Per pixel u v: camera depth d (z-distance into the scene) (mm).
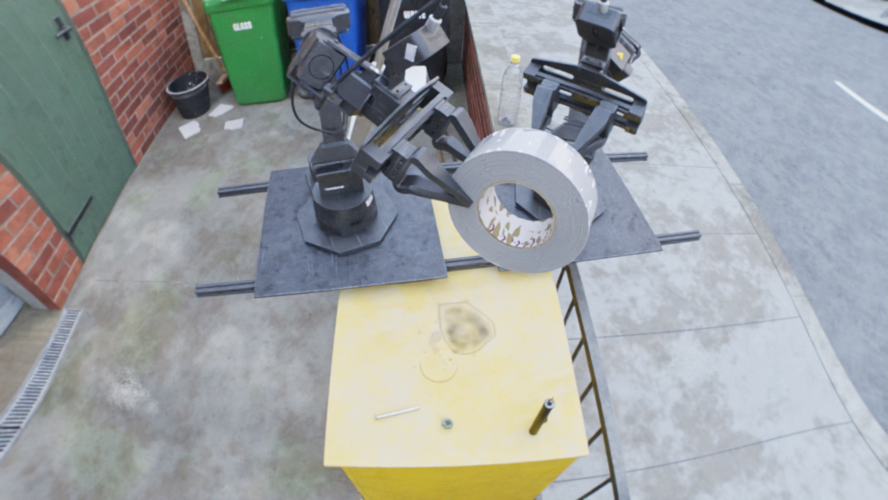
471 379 779
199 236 2188
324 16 632
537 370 794
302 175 1076
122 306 1870
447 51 3389
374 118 456
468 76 2959
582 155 497
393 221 980
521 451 695
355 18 2573
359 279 879
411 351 811
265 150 2666
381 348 812
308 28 581
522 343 830
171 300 1919
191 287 1976
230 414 1592
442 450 693
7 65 1503
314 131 2801
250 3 2386
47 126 1708
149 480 1365
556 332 847
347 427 711
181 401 1601
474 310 874
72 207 1920
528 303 889
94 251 2083
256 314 1905
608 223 1005
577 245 441
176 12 2823
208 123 2873
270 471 1462
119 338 1755
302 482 1448
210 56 3229
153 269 2030
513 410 743
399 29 378
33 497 1280
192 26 2990
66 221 1874
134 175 2507
